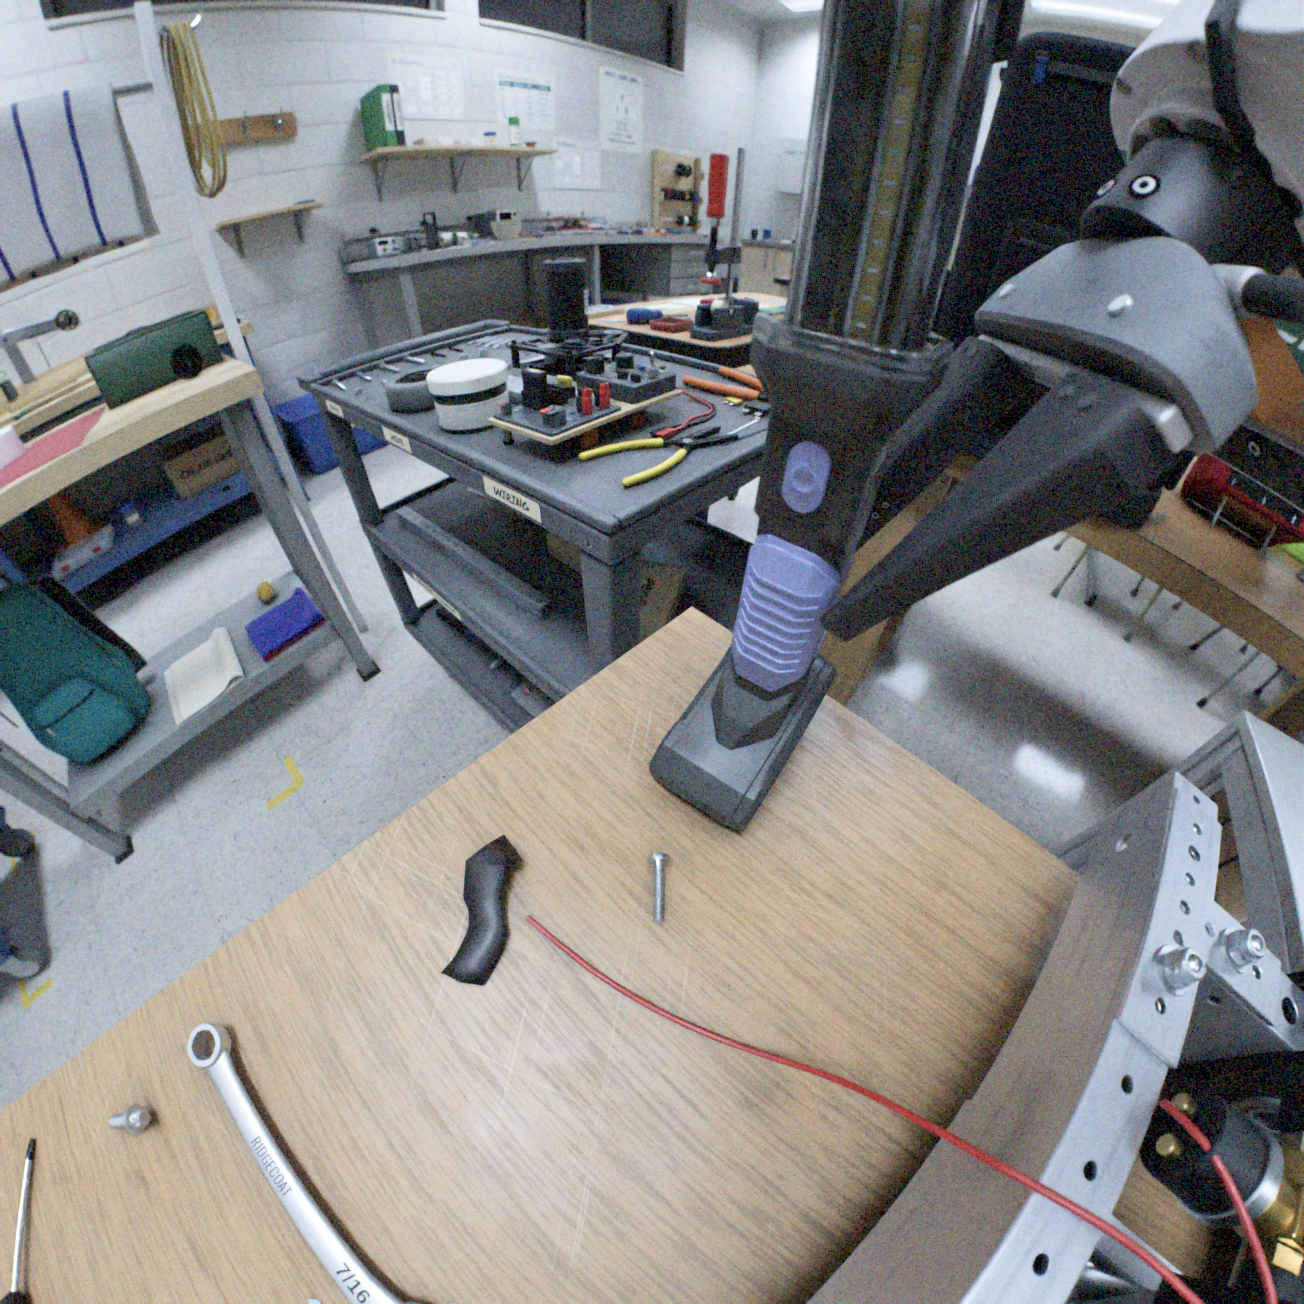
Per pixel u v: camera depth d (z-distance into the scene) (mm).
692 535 862
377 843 193
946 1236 67
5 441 452
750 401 553
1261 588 375
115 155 348
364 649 1139
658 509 384
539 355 737
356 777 993
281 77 1098
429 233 1621
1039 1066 96
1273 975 78
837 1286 74
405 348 812
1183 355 55
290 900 171
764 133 3036
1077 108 224
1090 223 80
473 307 2534
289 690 1151
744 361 819
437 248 1703
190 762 975
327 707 1120
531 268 2577
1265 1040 70
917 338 97
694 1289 89
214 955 149
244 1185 94
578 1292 88
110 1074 105
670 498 384
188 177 458
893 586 131
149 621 1329
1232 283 51
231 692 896
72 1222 62
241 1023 133
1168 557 404
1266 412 77
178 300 1385
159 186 1056
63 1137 82
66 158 296
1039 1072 94
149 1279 60
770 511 139
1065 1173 62
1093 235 83
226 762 987
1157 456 70
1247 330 68
